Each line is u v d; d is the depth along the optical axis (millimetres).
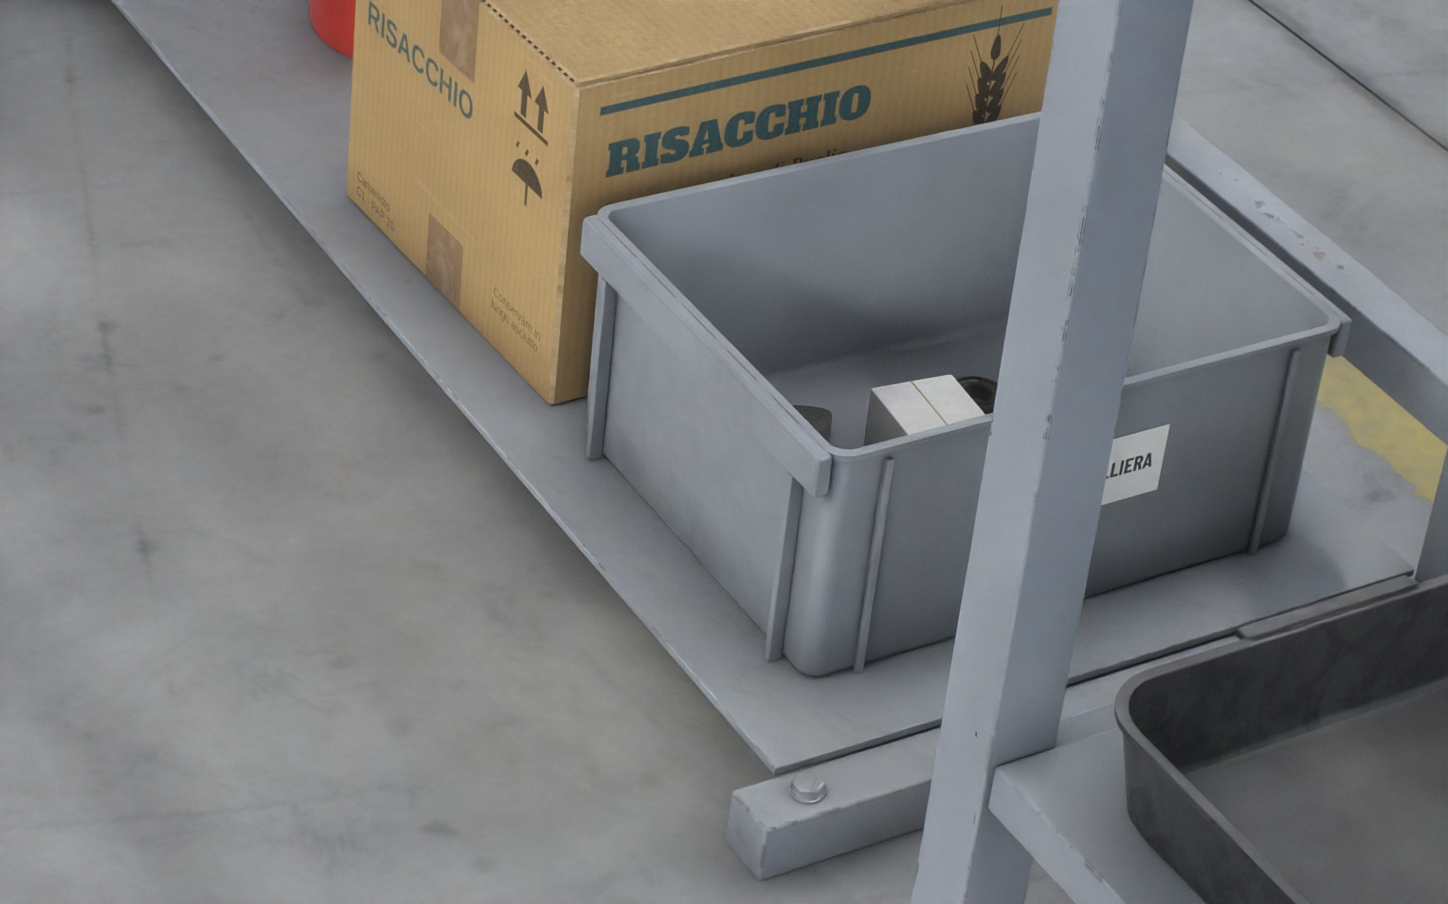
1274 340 2242
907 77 2421
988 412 2424
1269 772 1913
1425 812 1896
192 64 2743
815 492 2105
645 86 2298
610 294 2290
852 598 2169
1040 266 1750
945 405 2364
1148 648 2252
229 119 2680
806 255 2404
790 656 2200
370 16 2497
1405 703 1971
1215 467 2279
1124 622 2272
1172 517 2285
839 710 2174
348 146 2663
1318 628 1913
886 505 2133
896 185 2411
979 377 2455
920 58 2418
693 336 2190
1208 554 2325
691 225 2336
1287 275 2307
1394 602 1937
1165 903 1823
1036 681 1883
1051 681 1889
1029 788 1889
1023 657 1866
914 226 2441
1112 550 2272
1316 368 2278
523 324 2410
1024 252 1759
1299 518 2383
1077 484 1812
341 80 2742
